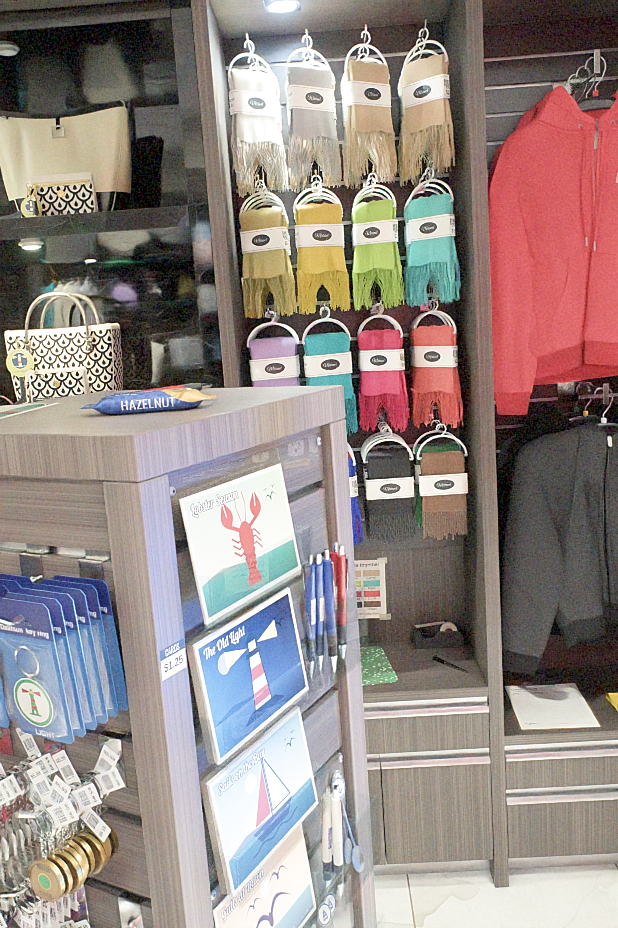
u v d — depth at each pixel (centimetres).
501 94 244.3
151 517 63.2
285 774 80.1
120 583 64.6
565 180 220.1
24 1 198.7
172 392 75.2
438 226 217.9
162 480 64.2
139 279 256.0
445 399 229.0
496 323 230.6
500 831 239.7
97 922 75.7
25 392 230.2
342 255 221.7
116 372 236.3
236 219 241.0
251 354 225.1
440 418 242.4
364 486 258.9
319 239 218.7
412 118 217.1
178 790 66.9
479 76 203.7
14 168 225.2
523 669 234.6
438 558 262.5
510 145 221.1
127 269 255.6
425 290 225.4
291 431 80.7
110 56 230.3
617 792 236.8
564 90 215.4
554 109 216.7
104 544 66.3
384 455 234.7
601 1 227.8
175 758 66.5
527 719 242.2
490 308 213.5
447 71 211.0
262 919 79.1
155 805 67.4
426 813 239.2
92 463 63.6
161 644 64.6
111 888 74.7
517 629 232.8
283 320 250.3
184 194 251.3
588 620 227.3
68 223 213.4
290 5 213.9
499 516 256.1
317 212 217.5
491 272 228.6
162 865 68.3
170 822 66.9
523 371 230.8
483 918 231.3
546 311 228.2
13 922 82.5
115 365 235.5
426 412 232.6
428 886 245.7
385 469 229.1
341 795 91.9
